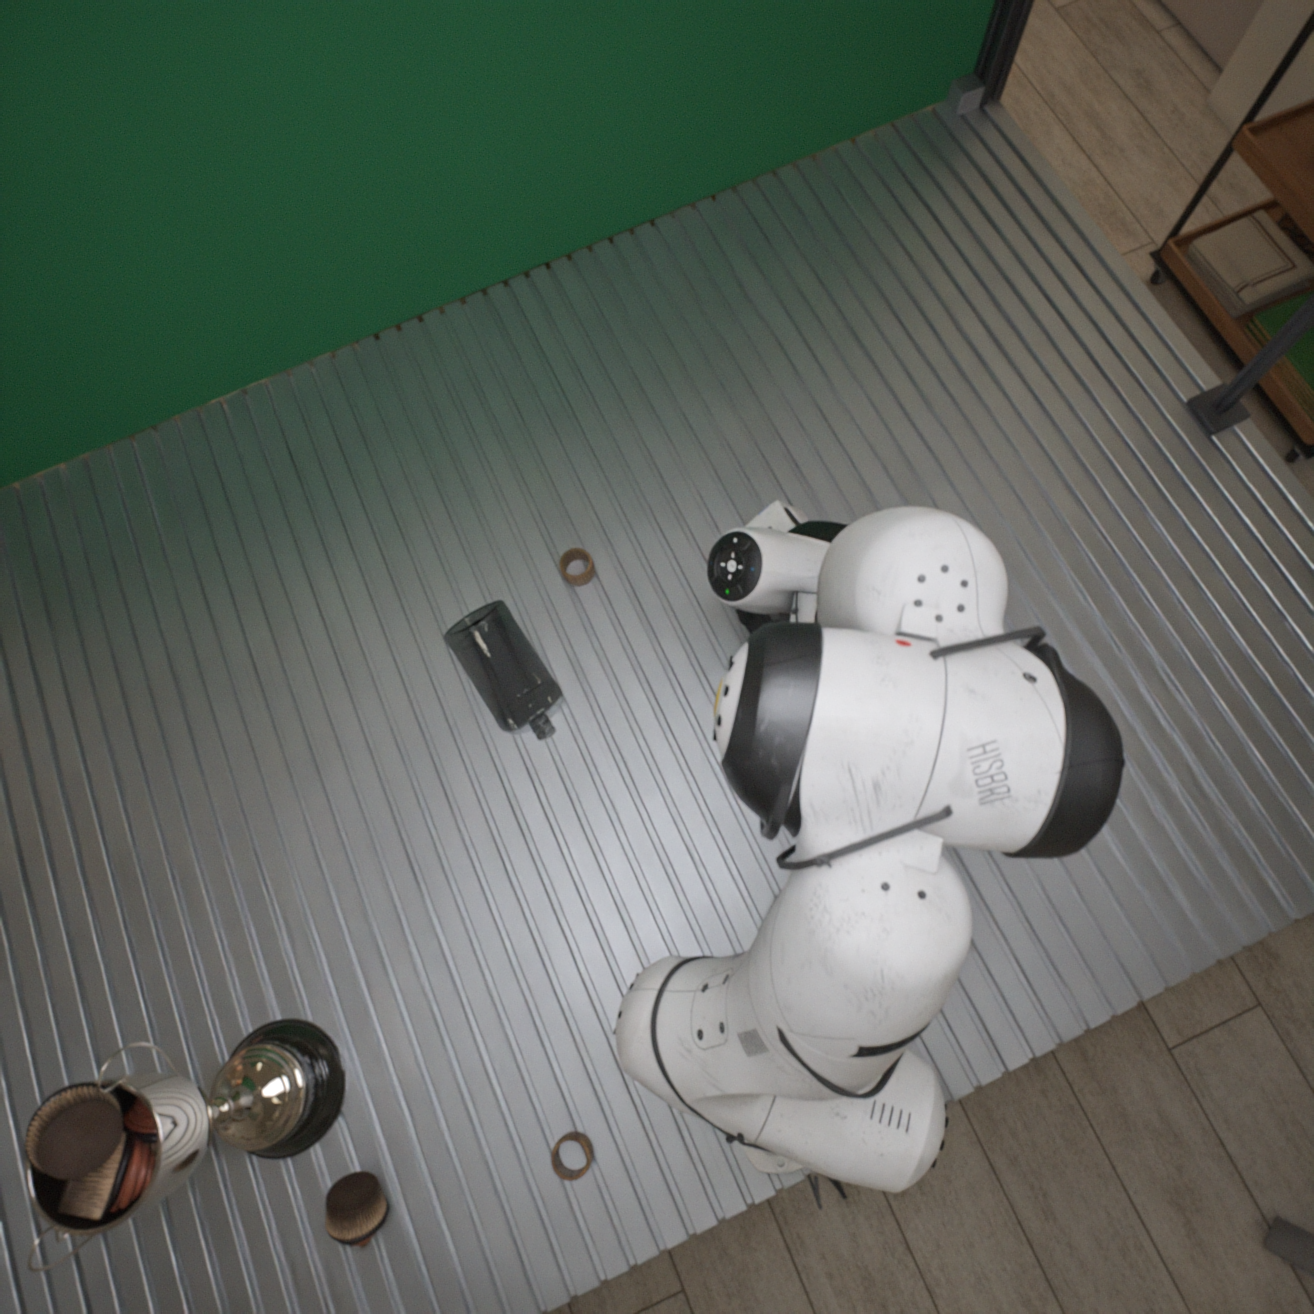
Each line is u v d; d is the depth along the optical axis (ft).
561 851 3.415
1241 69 7.149
